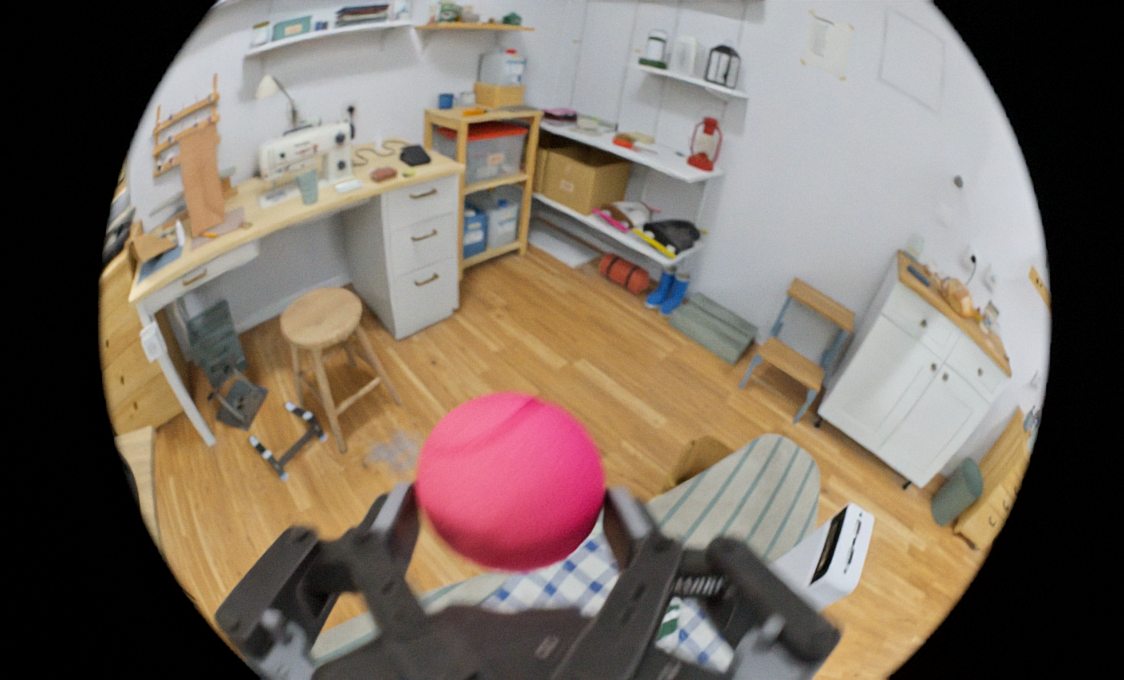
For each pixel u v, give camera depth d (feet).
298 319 3.563
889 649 2.145
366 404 4.663
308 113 4.392
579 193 6.830
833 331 5.765
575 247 8.401
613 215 6.783
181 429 3.330
